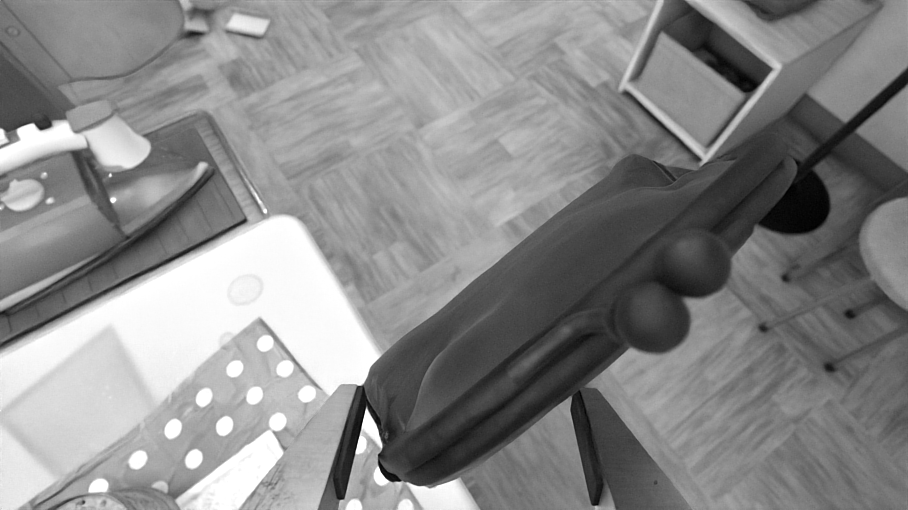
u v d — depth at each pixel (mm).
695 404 1289
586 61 1835
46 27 682
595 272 106
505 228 1508
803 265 1423
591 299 91
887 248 1010
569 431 1250
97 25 696
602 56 1849
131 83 1728
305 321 485
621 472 123
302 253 518
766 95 1369
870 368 1344
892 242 1015
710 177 132
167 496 405
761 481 1210
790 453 1241
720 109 1482
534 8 1958
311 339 477
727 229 92
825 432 1266
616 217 122
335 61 1801
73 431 435
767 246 1505
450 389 108
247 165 1586
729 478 1211
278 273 507
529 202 1552
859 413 1289
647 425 1262
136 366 461
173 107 1685
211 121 603
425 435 99
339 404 145
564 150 1647
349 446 135
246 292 497
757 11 1312
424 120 1689
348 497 417
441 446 96
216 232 544
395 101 1723
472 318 137
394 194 1552
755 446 1246
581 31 1906
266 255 516
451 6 1950
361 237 1481
